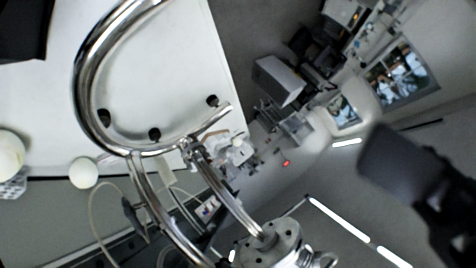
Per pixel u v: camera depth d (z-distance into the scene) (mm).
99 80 97
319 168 3555
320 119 4694
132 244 178
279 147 4548
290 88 1610
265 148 4631
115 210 214
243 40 1217
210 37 241
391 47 653
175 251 322
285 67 1750
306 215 2012
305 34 1424
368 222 726
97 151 179
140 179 216
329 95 3284
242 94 2522
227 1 606
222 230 4013
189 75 315
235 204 206
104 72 98
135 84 193
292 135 4042
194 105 459
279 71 1699
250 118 4438
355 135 3005
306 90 3351
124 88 171
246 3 705
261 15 938
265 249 161
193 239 485
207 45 260
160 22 120
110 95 145
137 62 155
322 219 1549
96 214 122
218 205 1057
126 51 113
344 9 696
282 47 1790
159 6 60
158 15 104
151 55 171
